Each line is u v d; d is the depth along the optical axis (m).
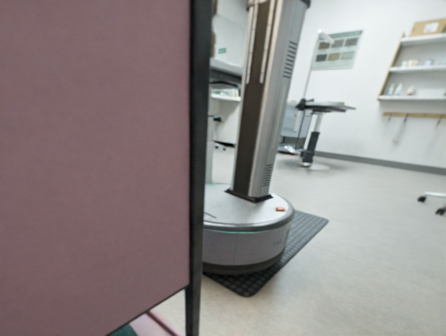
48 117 0.148
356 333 0.660
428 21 2.501
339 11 3.101
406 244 1.181
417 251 1.121
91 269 0.219
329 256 1.031
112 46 0.158
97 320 0.251
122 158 0.196
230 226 0.697
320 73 3.503
